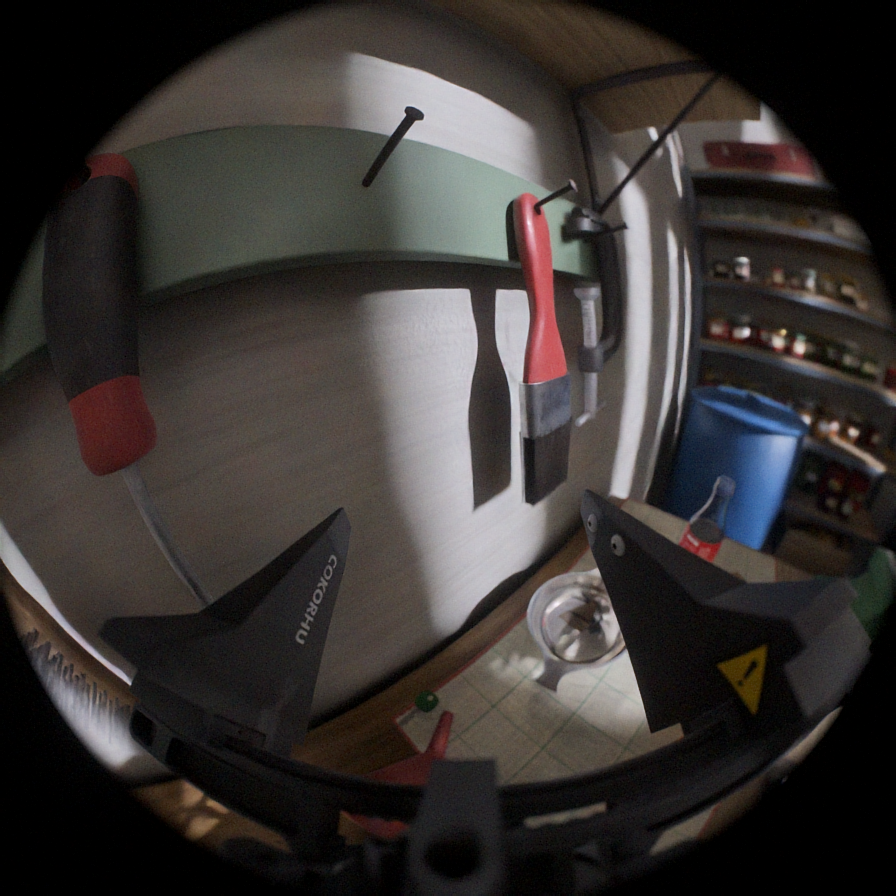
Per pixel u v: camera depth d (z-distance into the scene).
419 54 0.079
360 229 0.098
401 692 0.233
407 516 0.210
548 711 0.197
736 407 0.614
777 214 0.488
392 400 0.175
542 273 0.153
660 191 0.442
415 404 0.187
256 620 0.051
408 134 0.114
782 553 0.812
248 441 0.126
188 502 0.110
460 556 0.267
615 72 0.095
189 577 0.066
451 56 0.090
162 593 0.103
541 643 0.255
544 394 0.178
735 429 0.572
